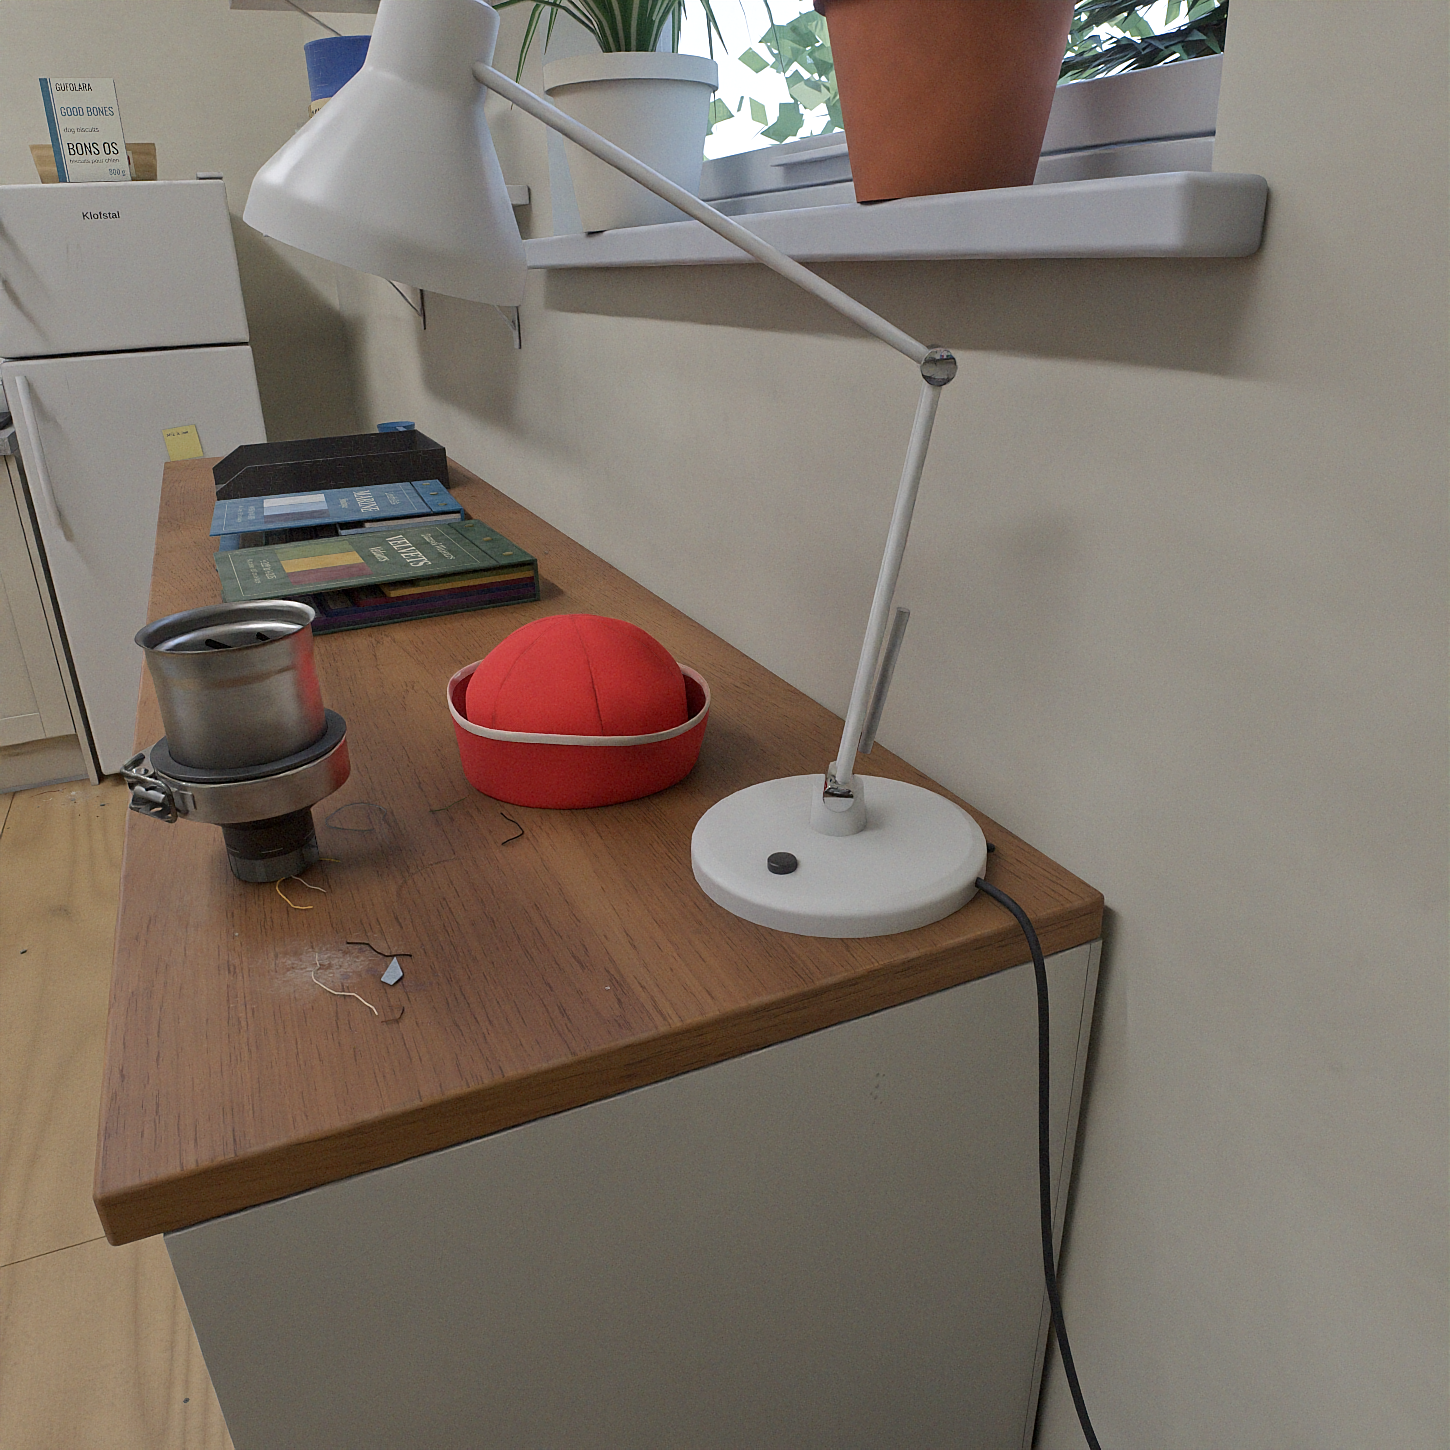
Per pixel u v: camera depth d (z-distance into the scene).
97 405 2.576
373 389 2.933
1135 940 0.611
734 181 1.077
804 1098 0.564
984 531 0.667
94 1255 1.495
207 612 0.637
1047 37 0.568
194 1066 0.491
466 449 1.984
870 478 0.773
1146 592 0.556
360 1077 0.483
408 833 0.693
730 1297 0.594
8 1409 1.280
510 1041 0.504
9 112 2.796
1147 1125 0.629
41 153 2.521
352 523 1.396
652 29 0.979
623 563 1.298
